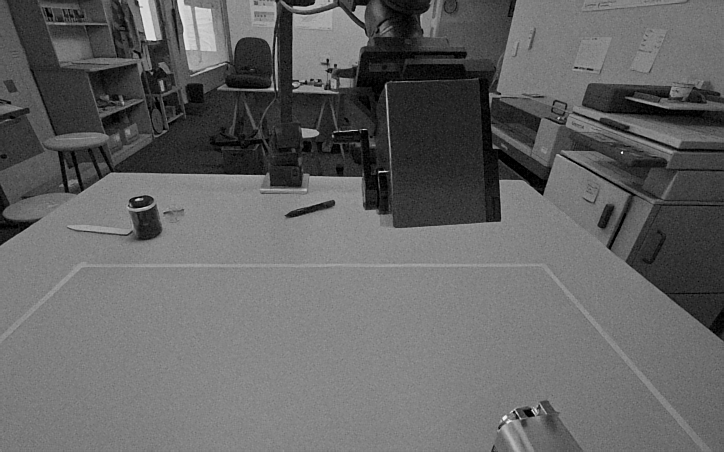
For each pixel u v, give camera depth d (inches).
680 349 24.08
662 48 74.63
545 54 115.14
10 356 21.28
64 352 21.70
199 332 23.55
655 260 53.51
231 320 24.62
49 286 26.87
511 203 43.81
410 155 11.09
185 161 149.98
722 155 45.76
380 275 29.86
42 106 127.44
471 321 25.56
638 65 80.20
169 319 24.45
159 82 180.83
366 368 21.63
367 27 15.74
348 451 17.36
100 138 87.32
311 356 22.24
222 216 37.68
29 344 22.11
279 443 17.54
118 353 21.81
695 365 22.94
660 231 50.52
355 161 159.44
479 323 25.42
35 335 22.74
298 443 17.58
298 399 19.65
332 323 24.79
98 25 148.61
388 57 13.43
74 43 143.24
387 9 14.81
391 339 23.75
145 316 24.60
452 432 18.40
